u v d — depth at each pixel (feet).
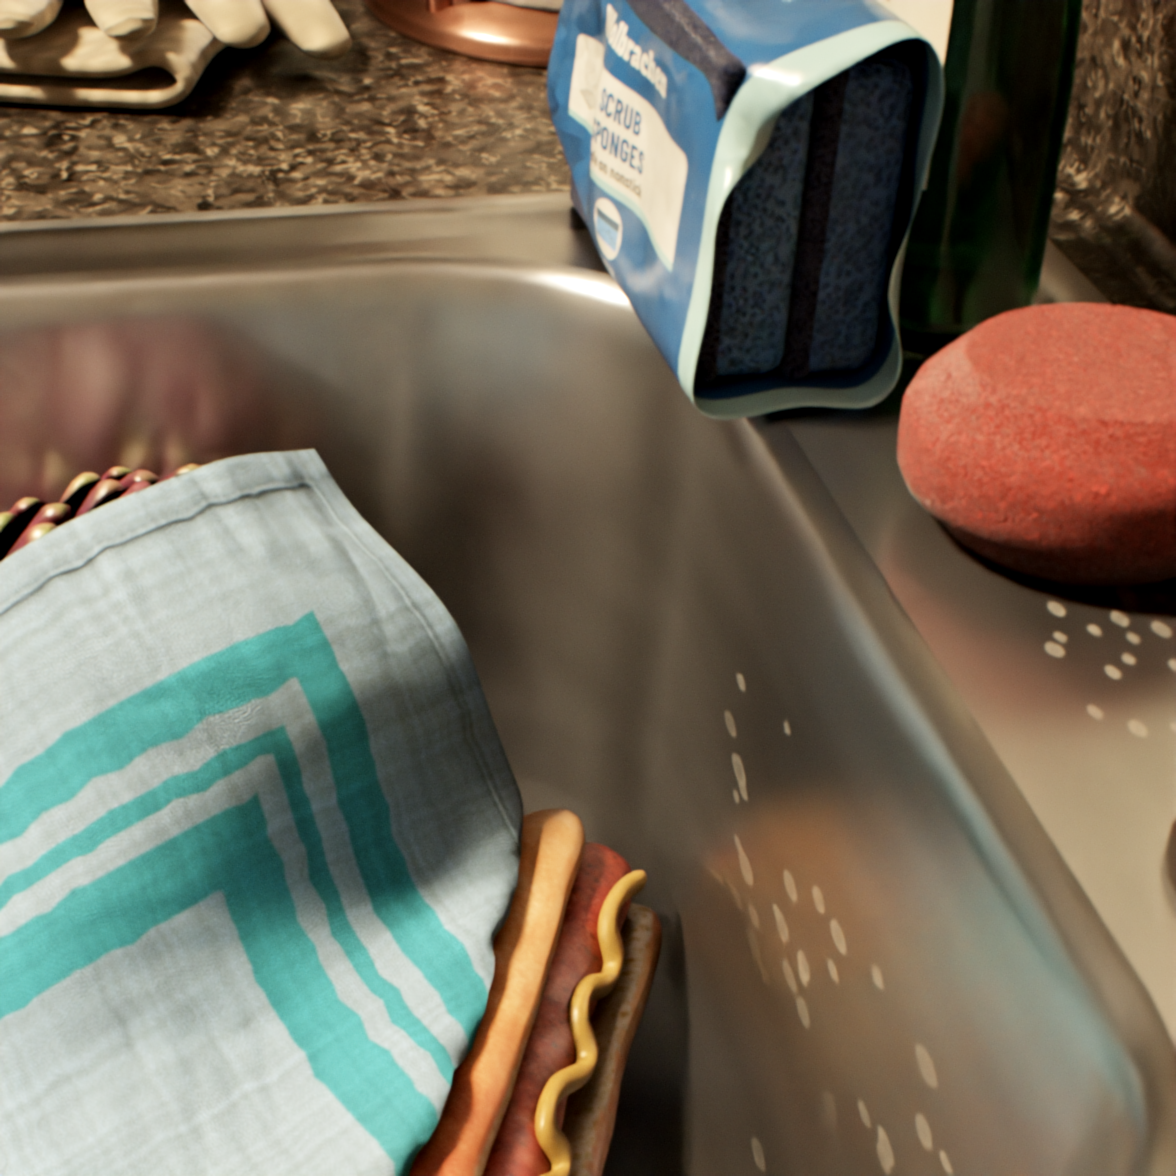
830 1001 1.557
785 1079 1.667
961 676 1.382
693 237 1.610
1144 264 1.888
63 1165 1.644
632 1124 1.911
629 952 1.907
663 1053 1.928
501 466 1.964
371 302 1.883
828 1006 1.562
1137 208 1.941
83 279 1.844
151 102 2.158
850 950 1.511
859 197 1.608
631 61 1.707
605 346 1.858
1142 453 1.395
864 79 1.558
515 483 1.968
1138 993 1.151
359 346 1.902
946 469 1.445
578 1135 1.773
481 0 2.336
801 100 1.558
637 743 1.999
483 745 1.822
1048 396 1.424
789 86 1.521
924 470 1.466
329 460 1.956
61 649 1.659
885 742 1.422
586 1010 1.789
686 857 1.891
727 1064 1.810
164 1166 1.634
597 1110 1.790
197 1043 1.676
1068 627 1.427
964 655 1.400
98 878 1.656
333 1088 1.662
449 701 1.792
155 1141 1.642
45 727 1.661
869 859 1.464
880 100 1.567
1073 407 1.412
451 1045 1.683
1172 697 1.365
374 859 1.753
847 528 1.526
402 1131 1.617
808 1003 1.604
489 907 1.770
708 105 1.562
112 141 2.115
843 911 1.519
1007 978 1.262
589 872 1.885
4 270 1.851
